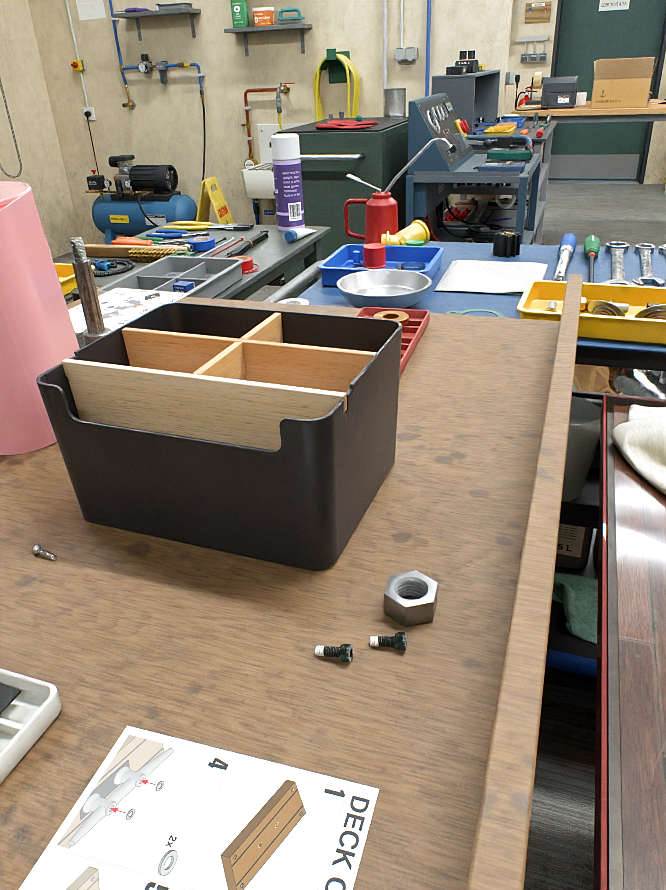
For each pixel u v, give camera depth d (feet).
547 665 4.237
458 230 10.698
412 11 12.814
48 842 0.997
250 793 1.049
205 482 1.474
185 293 3.401
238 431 1.509
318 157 8.817
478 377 2.369
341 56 13.313
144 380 1.536
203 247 4.841
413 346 2.566
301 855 0.964
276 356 1.647
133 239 4.901
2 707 1.162
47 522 1.712
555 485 1.405
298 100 14.245
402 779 1.061
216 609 1.411
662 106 12.578
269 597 1.436
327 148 8.952
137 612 1.413
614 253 4.212
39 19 15.212
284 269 4.865
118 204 15.510
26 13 15.114
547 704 4.716
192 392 1.503
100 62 15.230
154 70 14.923
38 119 15.816
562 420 1.650
